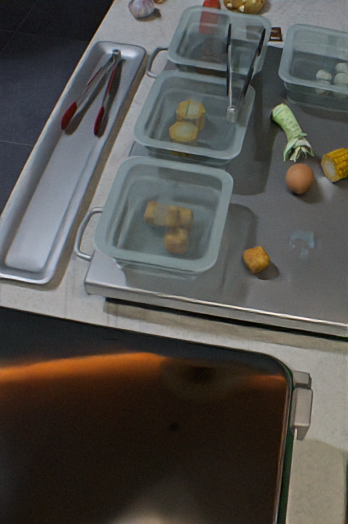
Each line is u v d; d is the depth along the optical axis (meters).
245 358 0.644
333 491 0.794
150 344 0.629
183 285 0.848
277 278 0.887
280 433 0.606
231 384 0.624
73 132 1.033
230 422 0.602
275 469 0.585
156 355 0.624
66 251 0.906
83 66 1.114
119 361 0.611
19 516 0.504
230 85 0.962
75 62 2.298
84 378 0.592
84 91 1.063
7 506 0.507
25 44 2.303
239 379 0.629
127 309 0.877
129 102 1.105
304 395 0.662
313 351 0.904
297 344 0.905
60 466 0.539
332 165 0.985
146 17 1.256
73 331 0.617
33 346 0.598
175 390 0.607
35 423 0.555
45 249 0.895
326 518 0.771
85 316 0.855
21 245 0.890
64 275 0.883
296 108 1.091
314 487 0.792
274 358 0.654
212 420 0.599
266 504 0.563
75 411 0.572
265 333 0.904
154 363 0.618
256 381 0.632
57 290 0.867
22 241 0.894
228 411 0.608
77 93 1.080
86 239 0.926
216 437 0.590
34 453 0.539
